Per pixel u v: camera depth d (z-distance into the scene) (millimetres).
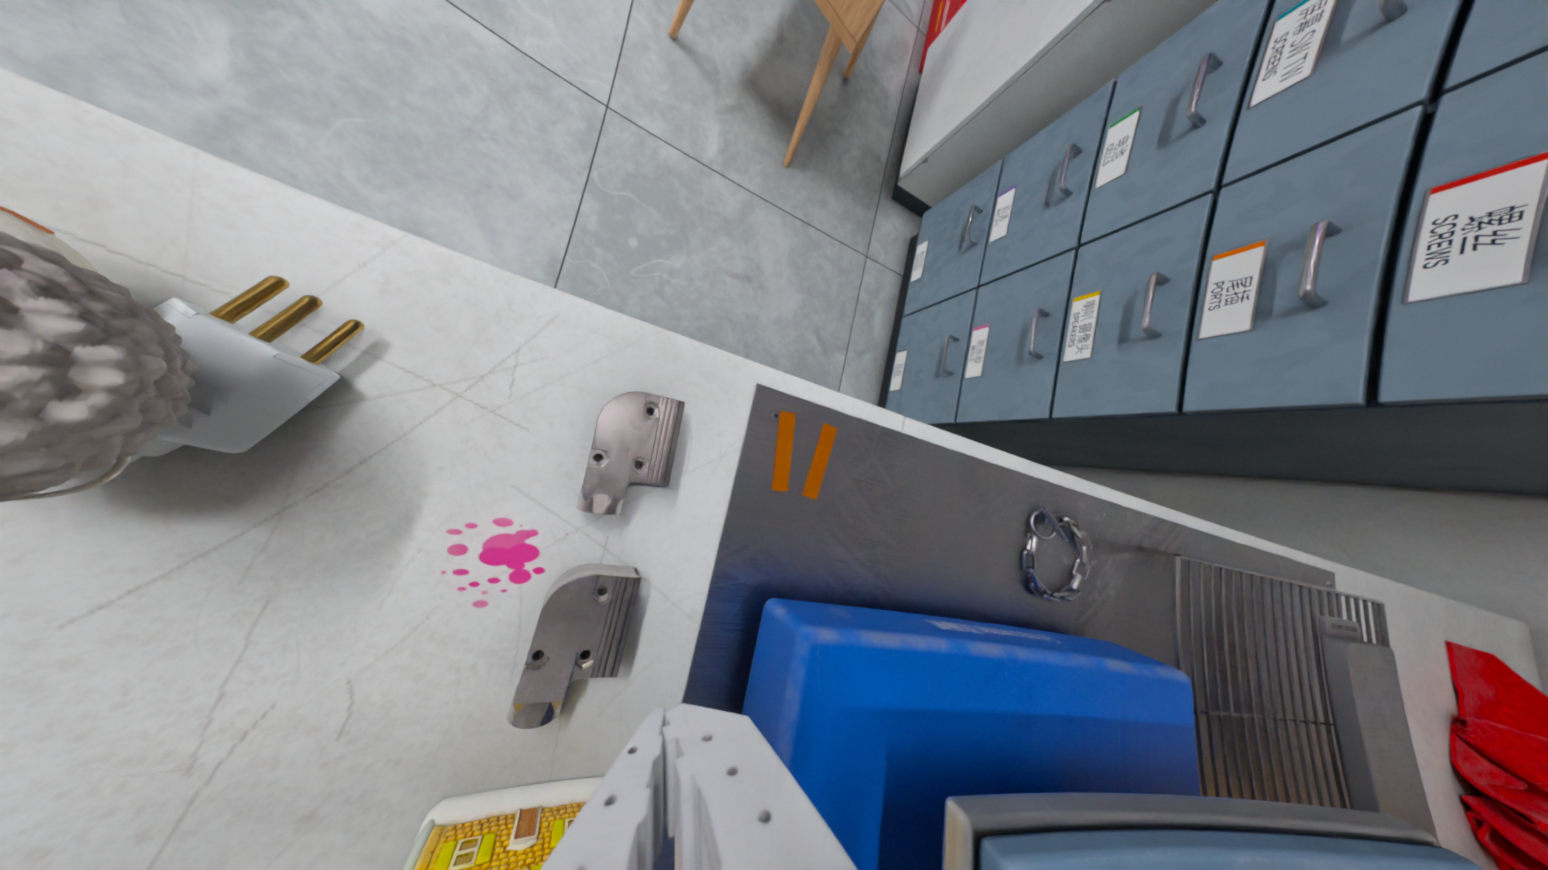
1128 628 337
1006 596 282
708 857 62
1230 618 397
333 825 142
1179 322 606
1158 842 132
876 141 1251
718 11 1044
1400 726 386
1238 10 689
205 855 133
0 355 80
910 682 179
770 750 73
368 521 145
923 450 256
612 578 161
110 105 661
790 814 60
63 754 125
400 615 148
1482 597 660
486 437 159
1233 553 407
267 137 709
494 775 158
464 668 154
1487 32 514
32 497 97
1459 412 463
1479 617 590
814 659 159
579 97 897
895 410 1071
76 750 126
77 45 659
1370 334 488
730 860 55
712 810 62
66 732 125
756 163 1074
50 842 125
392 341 149
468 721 155
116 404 88
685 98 998
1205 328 581
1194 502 865
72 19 660
